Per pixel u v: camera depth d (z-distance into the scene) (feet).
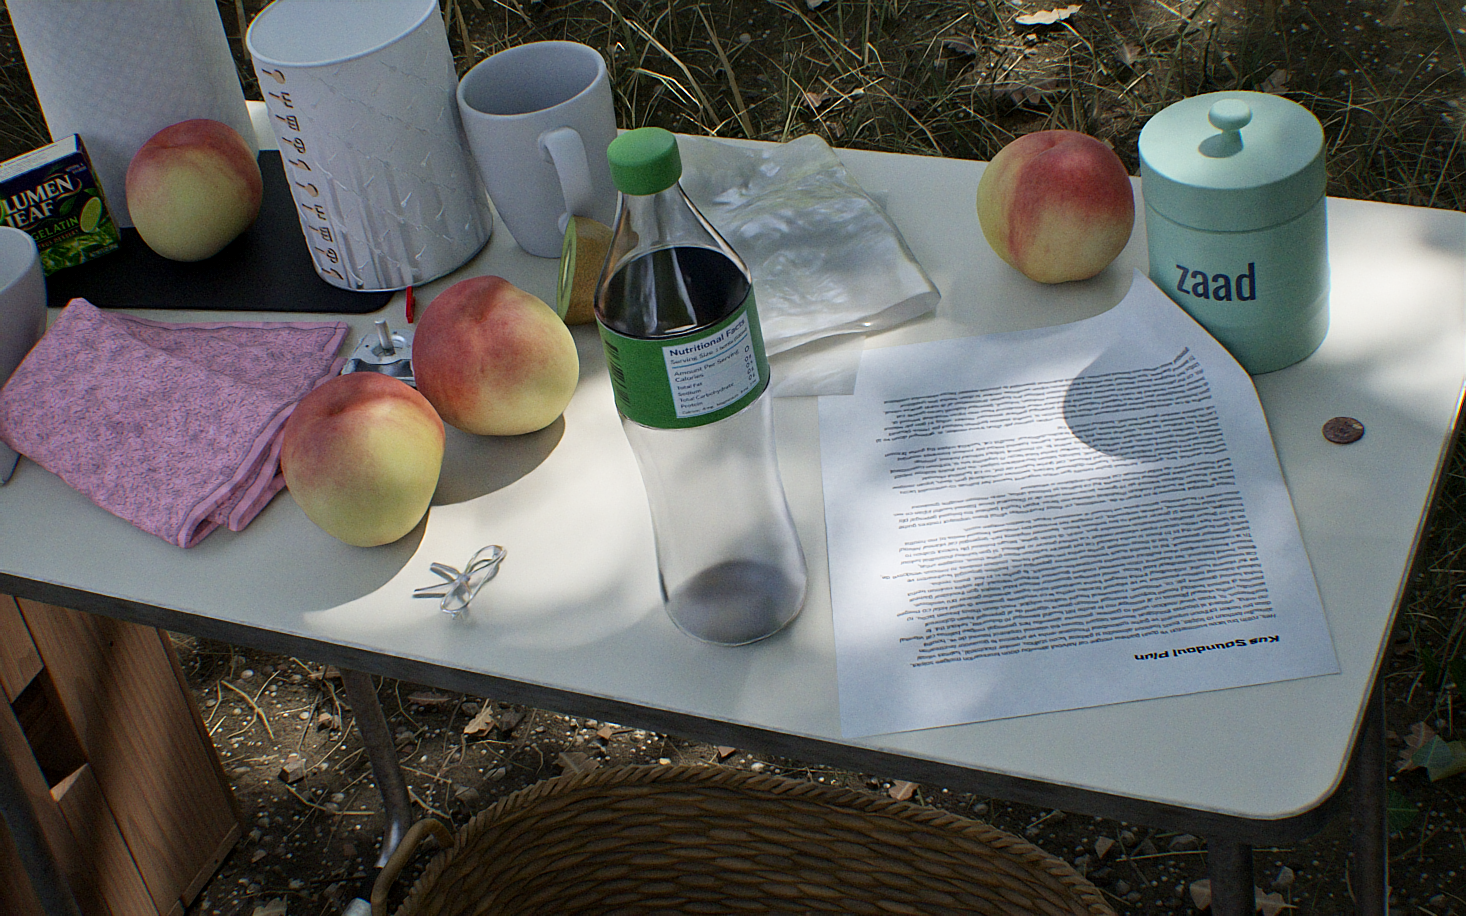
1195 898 5.960
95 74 4.709
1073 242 4.112
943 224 4.462
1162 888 6.070
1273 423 3.864
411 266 4.538
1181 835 6.188
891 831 5.509
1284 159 3.789
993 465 3.896
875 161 4.669
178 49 4.755
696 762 6.700
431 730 6.974
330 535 3.945
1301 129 3.849
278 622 3.885
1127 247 4.311
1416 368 3.911
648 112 8.023
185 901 6.521
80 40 4.662
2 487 4.308
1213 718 3.383
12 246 4.582
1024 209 4.105
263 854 6.665
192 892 6.542
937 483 3.882
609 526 3.939
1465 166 7.060
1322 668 3.418
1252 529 3.669
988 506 3.817
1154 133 3.907
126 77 4.722
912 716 3.486
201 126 4.685
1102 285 4.233
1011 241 4.146
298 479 3.888
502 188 4.467
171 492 4.118
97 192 4.766
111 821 6.186
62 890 5.123
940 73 7.924
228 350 4.396
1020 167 4.146
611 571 3.850
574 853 5.813
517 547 3.935
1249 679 3.427
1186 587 3.594
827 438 4.018
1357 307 4.065
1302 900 5.954
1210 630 3.516
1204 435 3.866
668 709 3.589
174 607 3.962
